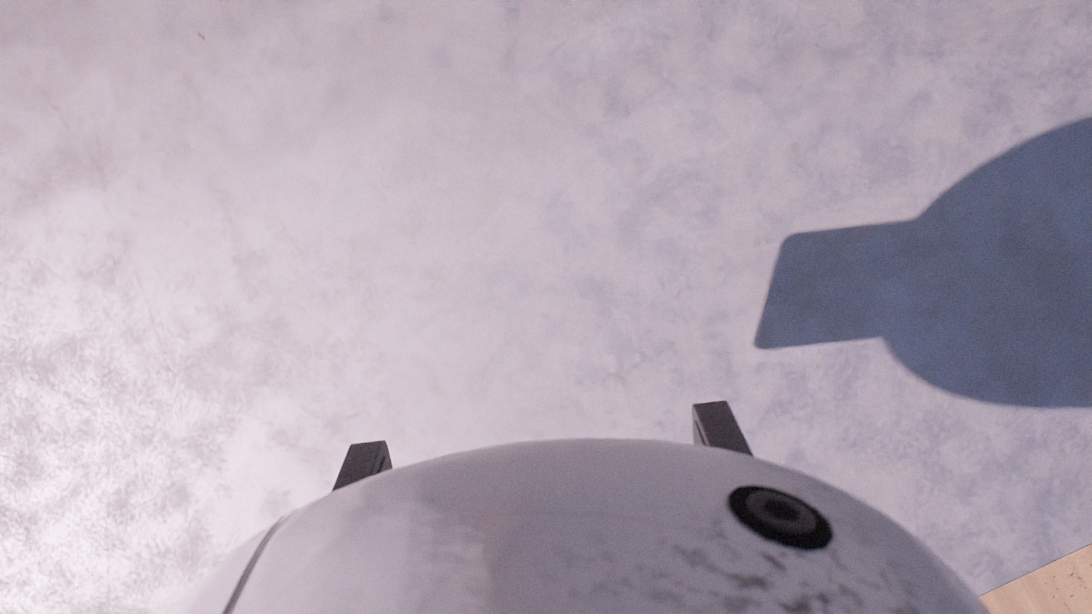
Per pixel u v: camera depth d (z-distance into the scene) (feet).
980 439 0.472
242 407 0.509
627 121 0.475
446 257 0.490
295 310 0.501
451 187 0.487
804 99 0.465
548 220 0.483
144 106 0.499
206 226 0.501
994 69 0.455
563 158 0.480
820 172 0.468
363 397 0.501
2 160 0.509
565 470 0.185
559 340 0.488
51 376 0.518
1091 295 0.460
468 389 0.495
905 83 0.460
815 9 0.461
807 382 0.478
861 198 0.467
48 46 0.501
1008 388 0.468
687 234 0.477
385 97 0.486
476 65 0.480
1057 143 0.456
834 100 0.464
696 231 0.476
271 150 0.494
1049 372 0.466
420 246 0.491
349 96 0.488
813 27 0.462
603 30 0.472
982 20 0.454
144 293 0.508
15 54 0.503
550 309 0.487
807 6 0.461
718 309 0.479
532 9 0.474
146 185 0.503
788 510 0.172
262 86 0.492
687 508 0.169
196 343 0.508
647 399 0.487
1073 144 0.455
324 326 0.500
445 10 0.479
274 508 0.512
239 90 0.493
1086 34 0.450
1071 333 0.463
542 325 0.488
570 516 0.166
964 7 0.454
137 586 0.524
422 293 0.493
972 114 0.458
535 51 0.476
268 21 0.488
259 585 0.172
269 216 0.498
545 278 0.486
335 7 0.484
